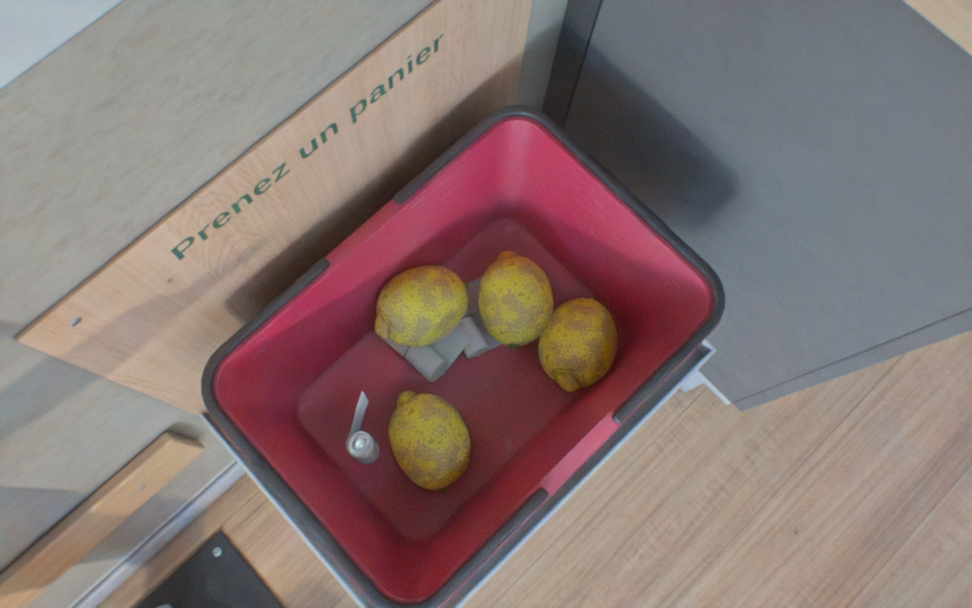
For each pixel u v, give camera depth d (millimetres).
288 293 679
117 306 568
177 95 448
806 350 878
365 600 861
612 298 821
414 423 732
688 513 1237
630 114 820
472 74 722
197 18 413
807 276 775
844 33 538
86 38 369
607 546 1222
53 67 368
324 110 573
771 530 1231
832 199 667
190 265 602
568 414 767
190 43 423
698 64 680
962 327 655
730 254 860
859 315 753
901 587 1210
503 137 750
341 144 635
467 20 632
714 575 1212
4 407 568
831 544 1226
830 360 853
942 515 1239
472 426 804
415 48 603
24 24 339
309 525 628
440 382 815
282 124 551
